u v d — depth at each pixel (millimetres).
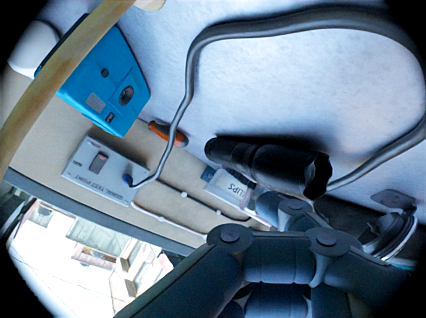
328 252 51
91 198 390
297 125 132
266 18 73
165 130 314
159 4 58
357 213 202
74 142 365
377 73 68
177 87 175
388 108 79
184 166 490
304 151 136
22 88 307
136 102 201
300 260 52
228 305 57
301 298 58
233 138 223
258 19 75
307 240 56
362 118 94
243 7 73
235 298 59
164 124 340
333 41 67
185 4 85
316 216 82
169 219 483
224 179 433
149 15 103
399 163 107
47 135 339
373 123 92
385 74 66
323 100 98
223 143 214
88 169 338
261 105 133
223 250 55
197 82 148
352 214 205
